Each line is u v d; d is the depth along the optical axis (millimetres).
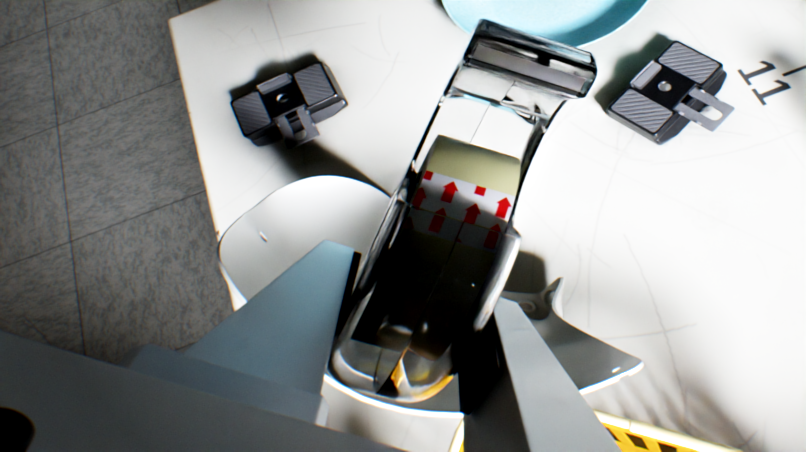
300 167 411
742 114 379
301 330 122
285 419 81
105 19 1734
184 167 1493
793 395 313
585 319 344
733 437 309
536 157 388
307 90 420
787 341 324
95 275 1409
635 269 351
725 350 327
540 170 384
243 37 464
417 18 447
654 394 323
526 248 365
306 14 464
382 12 454
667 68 386
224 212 405
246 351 109
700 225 356
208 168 421
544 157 387
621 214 365
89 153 1553
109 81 1639
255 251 280
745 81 388
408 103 419
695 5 416
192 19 479
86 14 1754
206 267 1376
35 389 71
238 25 469
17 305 1407
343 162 407
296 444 78
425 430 332
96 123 1588
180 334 1321
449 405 238
